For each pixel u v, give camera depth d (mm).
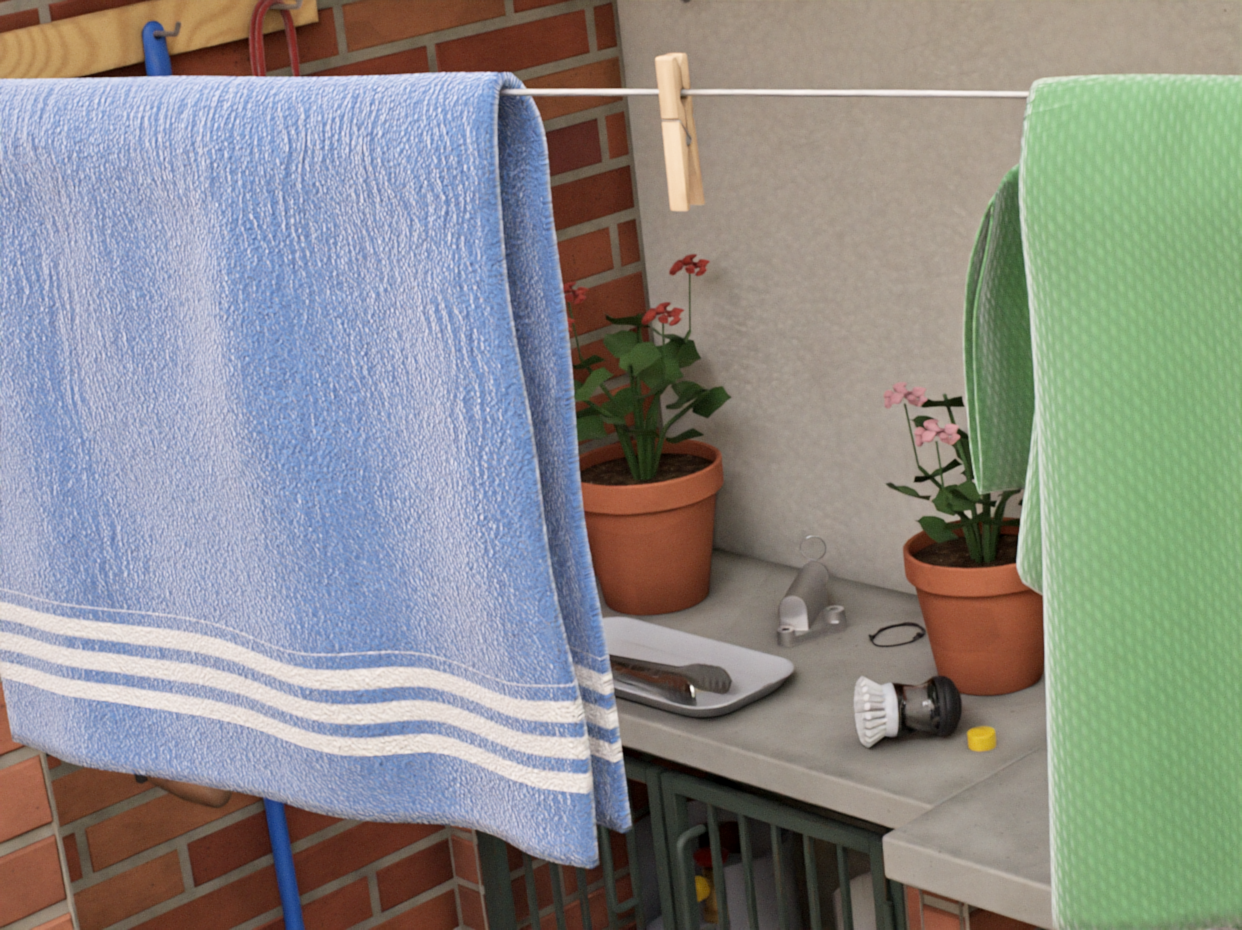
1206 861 1211
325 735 1529
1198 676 1188
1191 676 1188
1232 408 1146
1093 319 1164
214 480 1526
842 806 2773
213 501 1533
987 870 2445
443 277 1383
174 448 1544
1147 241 1141
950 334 3112
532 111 1370
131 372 1547
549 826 1461
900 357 3179
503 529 1409
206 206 1462
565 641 1421
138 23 2861
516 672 1439
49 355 1589
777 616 3228
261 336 1463
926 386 3161
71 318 1570
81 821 2980
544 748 1447
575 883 3407
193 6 2906
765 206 3270
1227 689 1187
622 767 1473
